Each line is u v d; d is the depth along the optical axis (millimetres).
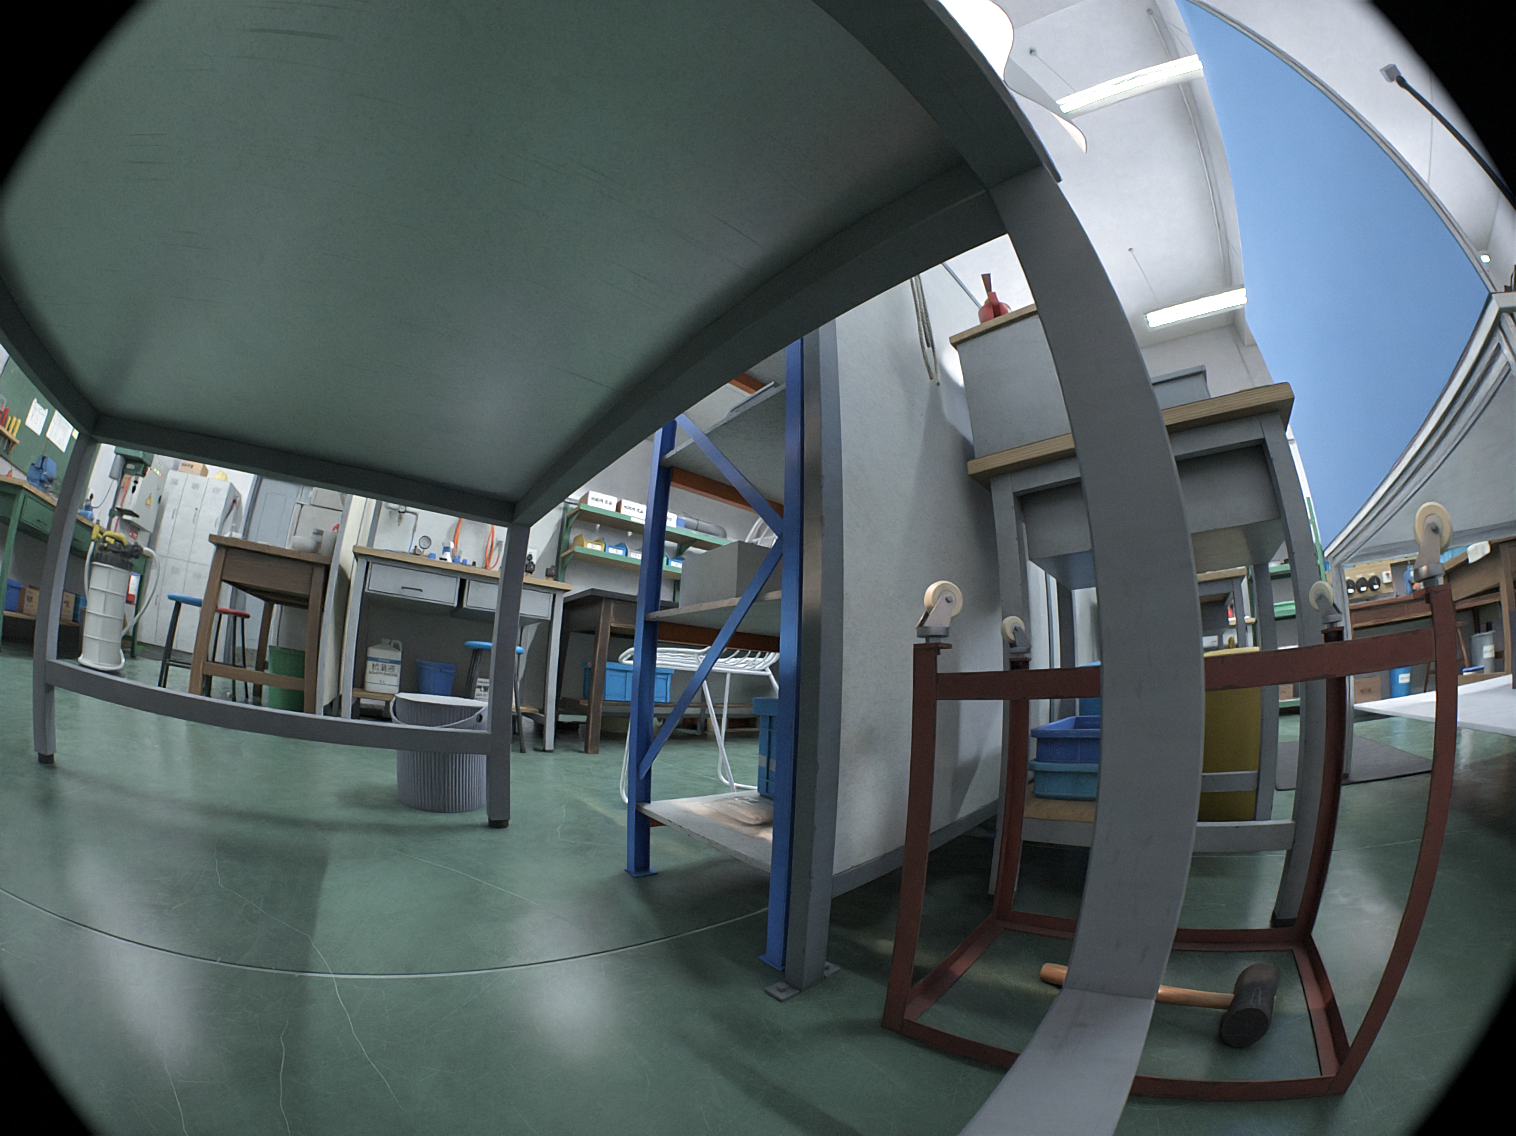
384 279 354
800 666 579
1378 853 263
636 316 476
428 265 353
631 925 596
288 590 1404
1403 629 1457
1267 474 453
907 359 781
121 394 309
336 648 1744
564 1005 375
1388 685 1534
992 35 168
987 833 1040
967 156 219
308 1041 173
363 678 2043
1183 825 136
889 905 688
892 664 620
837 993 440
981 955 489
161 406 401
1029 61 1352
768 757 958
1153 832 145
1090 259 190
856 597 583
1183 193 1804
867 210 325
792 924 479
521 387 602
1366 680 1572
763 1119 238
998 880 584
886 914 655
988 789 807
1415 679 1287
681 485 985
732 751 2618
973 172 251
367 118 169
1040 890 663
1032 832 639
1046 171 206
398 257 331
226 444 584
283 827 573
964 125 195
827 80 205
